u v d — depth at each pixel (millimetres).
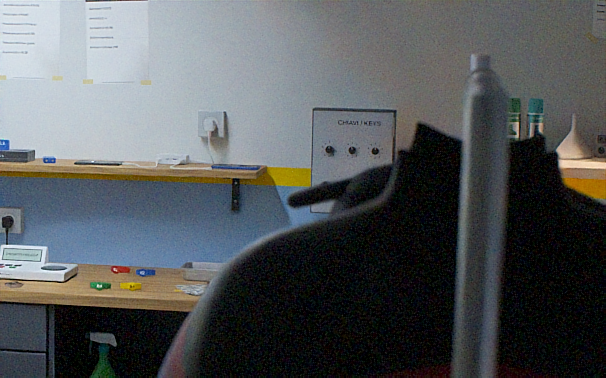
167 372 1448
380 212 1345
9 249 4773
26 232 5004
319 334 1351
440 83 4527
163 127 4808
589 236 1279
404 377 1338
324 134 4570
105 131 4867
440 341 1321
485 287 1066
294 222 4734
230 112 4736
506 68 4459
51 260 4994
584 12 4361
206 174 4560
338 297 1343
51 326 4480
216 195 4794
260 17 4658
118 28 4797
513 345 1301
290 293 1355
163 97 4792
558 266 1279
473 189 1058
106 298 4384
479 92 1047
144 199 4866
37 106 4921
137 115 4827
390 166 1660
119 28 4796
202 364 1386
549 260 1283
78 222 4945
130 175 4867
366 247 1336
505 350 1304
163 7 4744
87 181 4913
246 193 4764
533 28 4415
